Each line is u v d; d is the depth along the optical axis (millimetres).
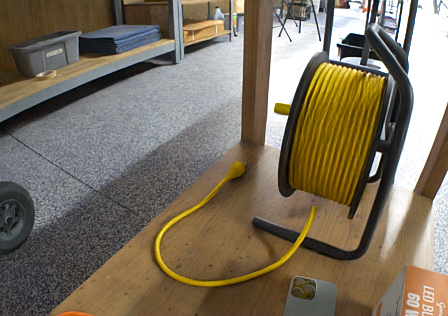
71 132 1300
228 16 3088
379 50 326
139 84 1823
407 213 539
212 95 1638
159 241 494
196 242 501
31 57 1367
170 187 968
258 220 522
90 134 1280
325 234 508
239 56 2371
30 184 968
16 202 699
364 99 381
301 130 410
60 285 633
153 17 2727
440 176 538
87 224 817
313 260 461
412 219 523
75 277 658
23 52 1329
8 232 678
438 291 265
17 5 1569
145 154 1137
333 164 399
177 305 396
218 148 1170
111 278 431
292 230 501
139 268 451
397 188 608
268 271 443
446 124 507
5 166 1063
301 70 2064
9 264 665
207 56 2375
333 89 399
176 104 1538
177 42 2097
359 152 371
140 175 1023
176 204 583
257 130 785
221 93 1663
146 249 485
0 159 1108
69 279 651
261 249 486
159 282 430
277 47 2688
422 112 1500
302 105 409
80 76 1494
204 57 2348
